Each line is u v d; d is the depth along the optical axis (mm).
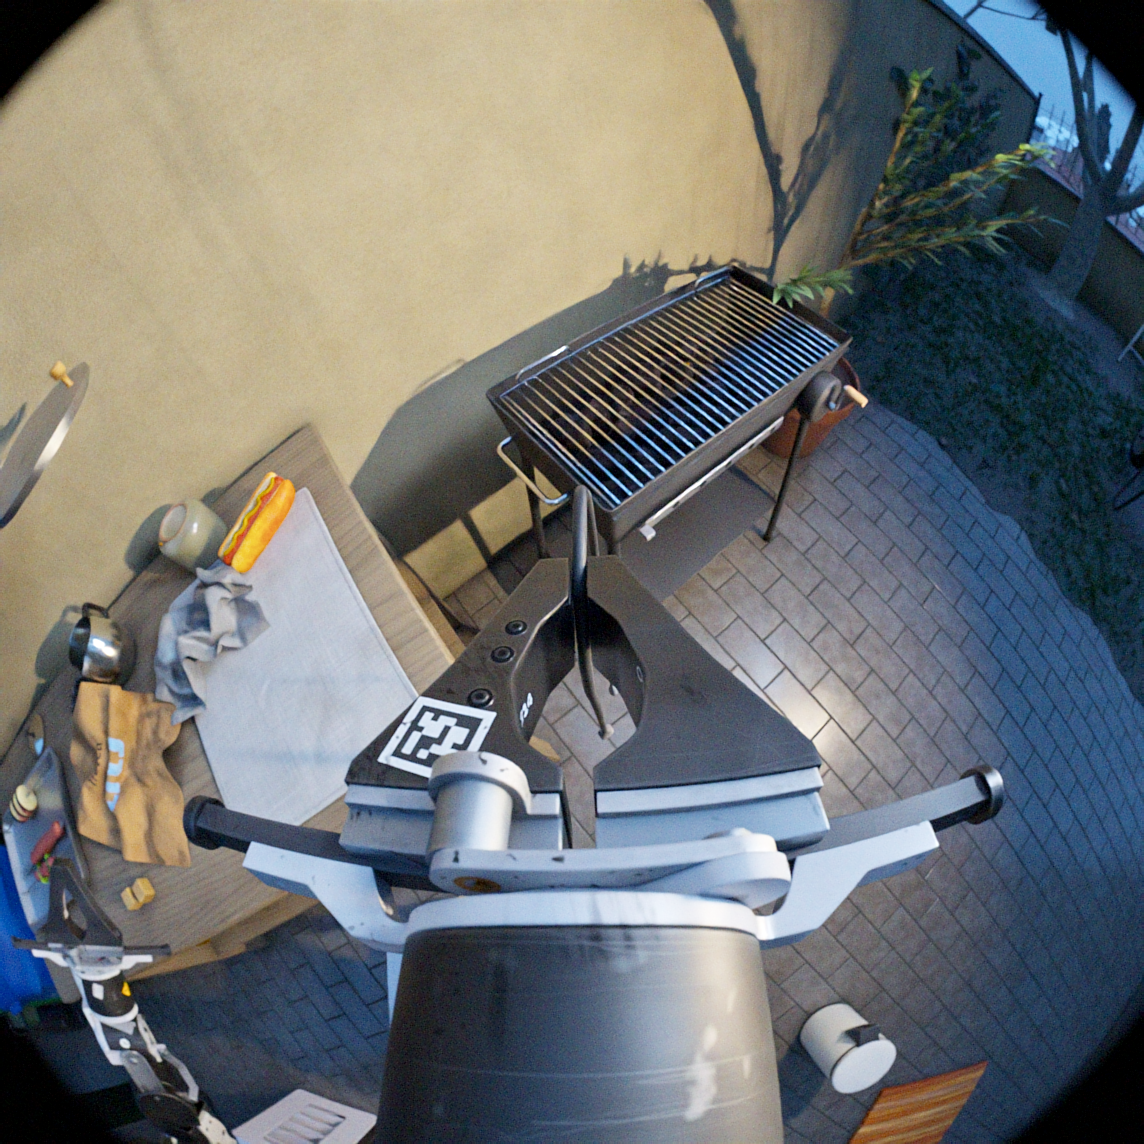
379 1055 798
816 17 442
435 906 50
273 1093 660
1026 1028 445
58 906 144
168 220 322
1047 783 884
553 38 395
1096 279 1735
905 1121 413
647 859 53
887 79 666
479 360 853
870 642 1202
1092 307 1954
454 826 60
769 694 1186
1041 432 1437
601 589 126
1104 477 1291
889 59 590
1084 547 1182
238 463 658
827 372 720
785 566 1335
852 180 1020
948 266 2044
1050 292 1875
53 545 452
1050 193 1612
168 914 366
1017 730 991
